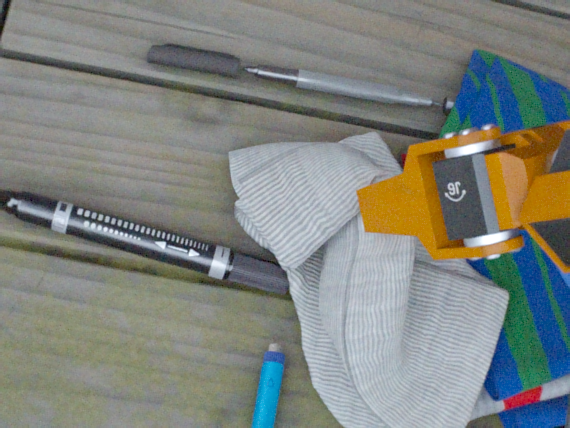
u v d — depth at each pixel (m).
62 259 0.516
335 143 0.518
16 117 0.538
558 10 0.640
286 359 0.519
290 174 0.510
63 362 0.496
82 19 0.568
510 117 0.581
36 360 0.494
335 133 0.572
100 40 0.565
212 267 0.516
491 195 0.403
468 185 0.406
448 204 0.415
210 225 0.537
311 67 0.585
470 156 0.403
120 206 0.531
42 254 0.516
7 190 0.511
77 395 0.490
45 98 0.545
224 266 0.516
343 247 0.505
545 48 0.624
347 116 0.582
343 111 0.580
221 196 0.544
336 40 0.595
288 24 0.593
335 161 0.499
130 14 0.575
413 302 0.523
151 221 0.532
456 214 0.413
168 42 0.573
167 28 0.576
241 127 0.562
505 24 0.625
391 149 0.575
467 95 0.582
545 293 0.530
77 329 0.504
